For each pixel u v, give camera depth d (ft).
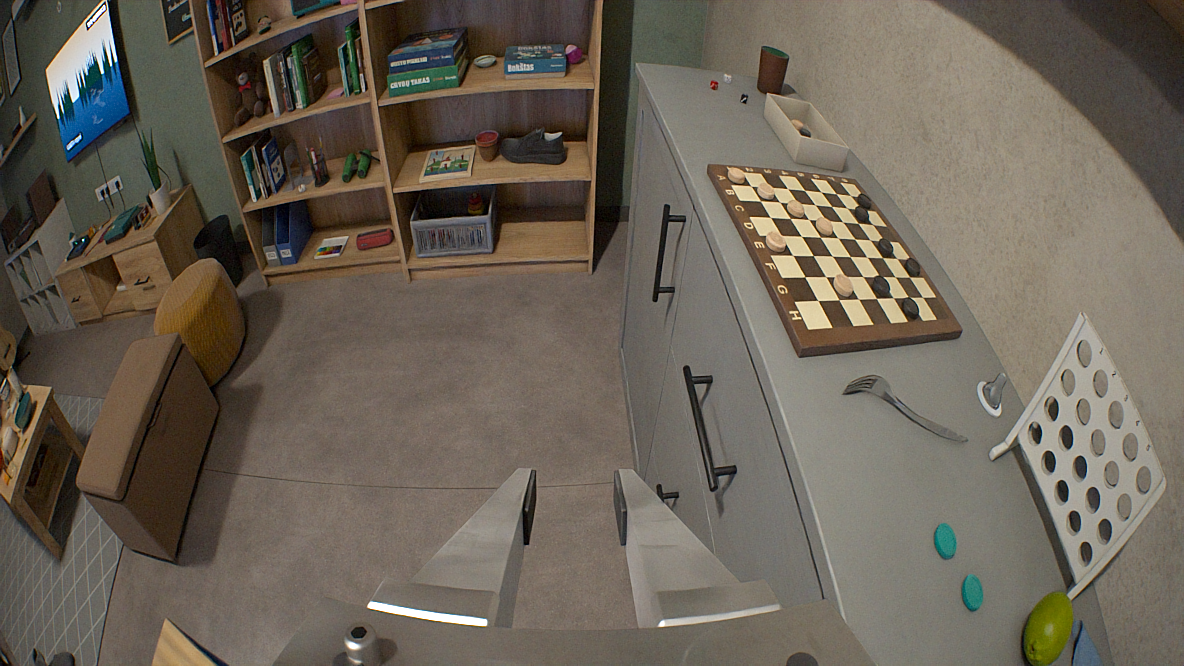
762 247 1.783
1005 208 1.426
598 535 4.165
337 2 4.489
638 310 4.083
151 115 4.621
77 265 4.350
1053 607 0.635
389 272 6.427
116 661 2.189
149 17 3.638
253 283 6.249
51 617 1.798
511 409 5.025
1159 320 0.487
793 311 1.546
